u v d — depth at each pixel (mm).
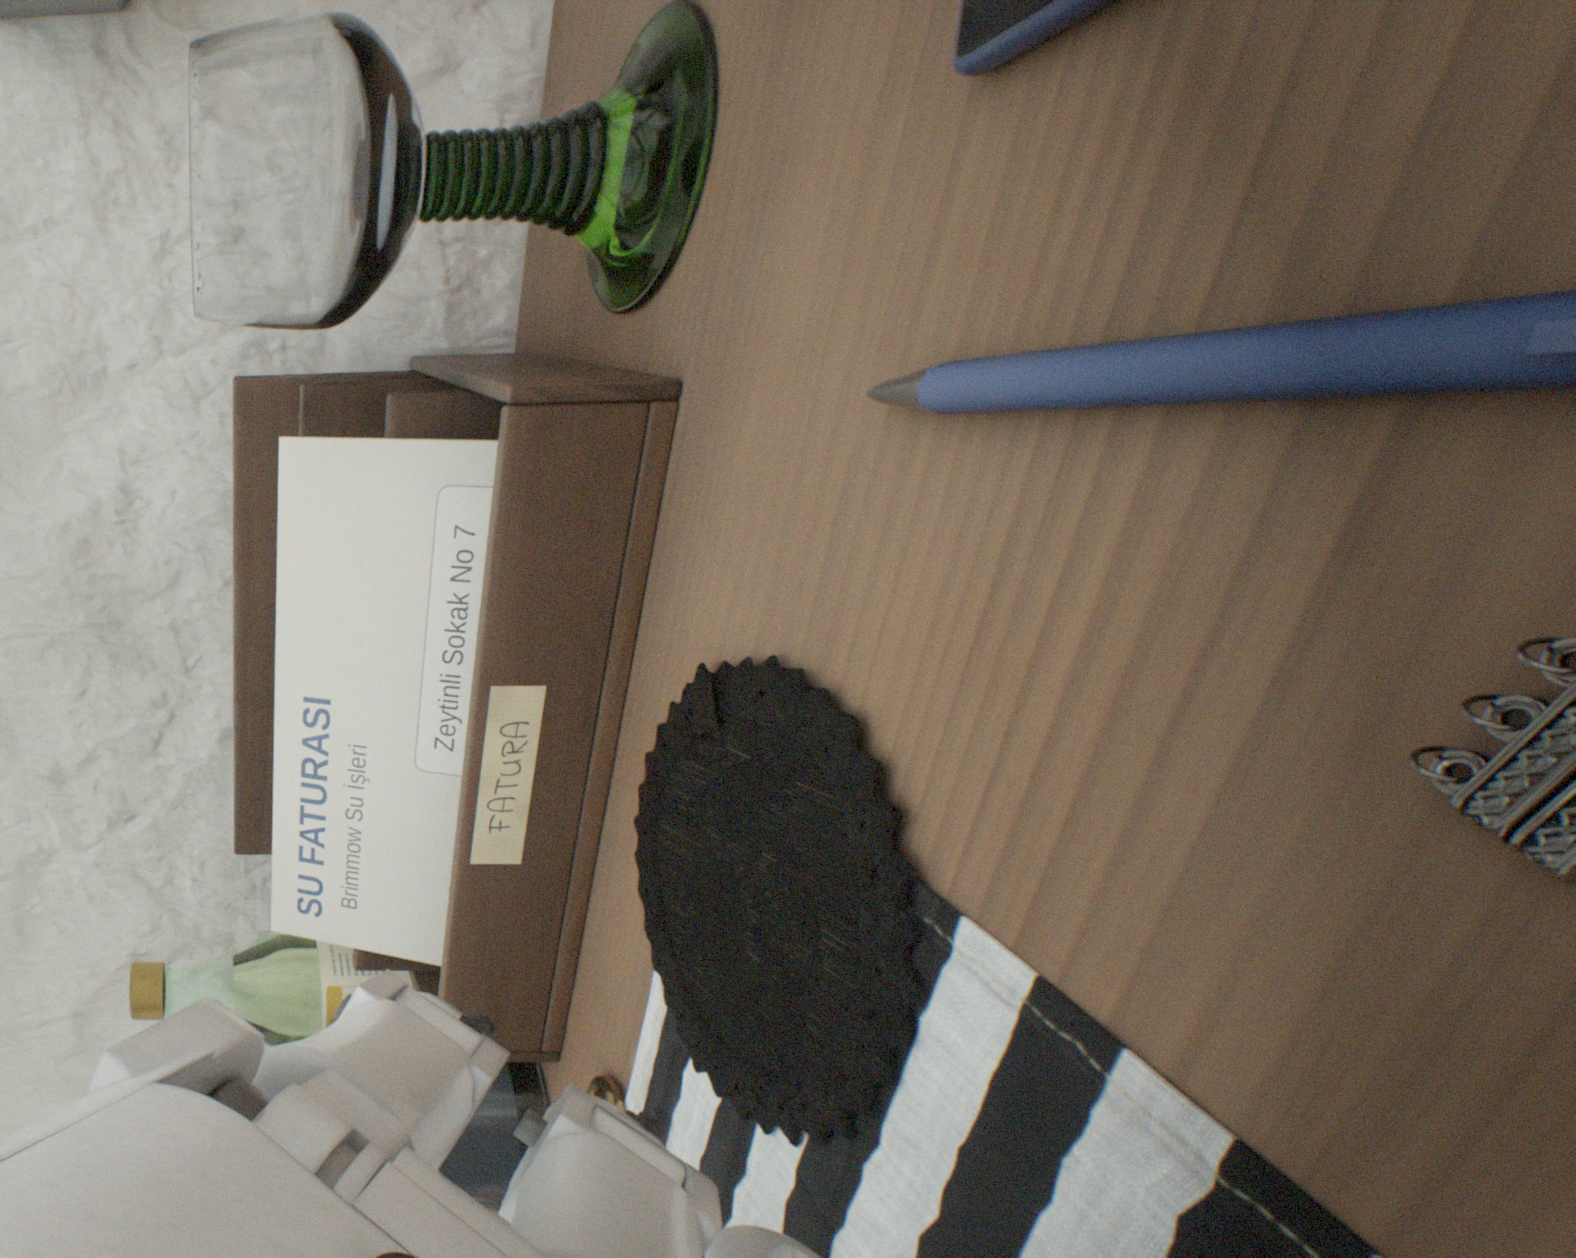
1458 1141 103
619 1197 71
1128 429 139
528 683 310
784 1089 219
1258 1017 123
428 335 429
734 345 244
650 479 281
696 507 264
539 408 275
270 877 553
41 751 526
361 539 341
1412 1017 107
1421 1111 106
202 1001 59
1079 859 148
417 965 417
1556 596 95
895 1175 188
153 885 559
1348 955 113
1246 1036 124
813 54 211
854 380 198
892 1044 184
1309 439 116
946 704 174
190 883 557
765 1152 232
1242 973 125
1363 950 111
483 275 418
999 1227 163
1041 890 155
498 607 300
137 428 452
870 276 193
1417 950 106
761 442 232
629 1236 64
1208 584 128
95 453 458
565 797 326
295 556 353
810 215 212
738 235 241
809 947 211
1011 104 159
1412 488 106
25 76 396
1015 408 152
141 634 495
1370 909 111
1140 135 137
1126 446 139
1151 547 136
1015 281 158
